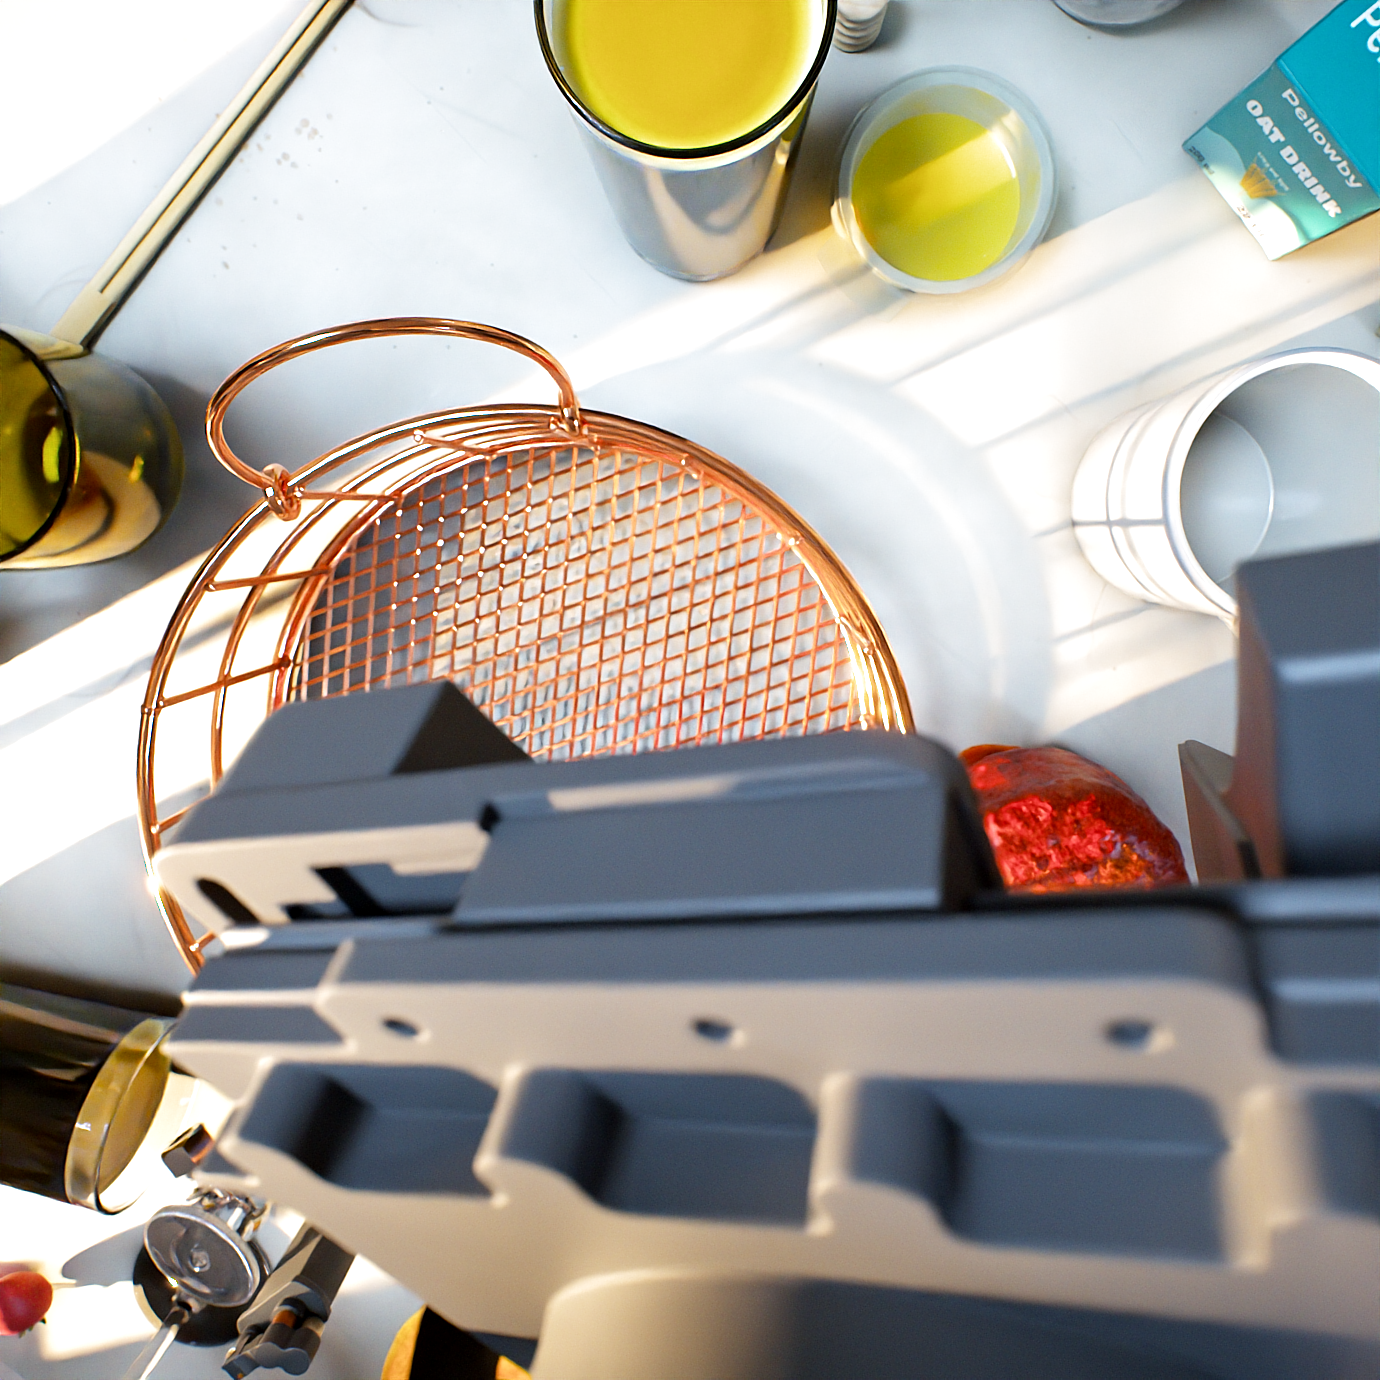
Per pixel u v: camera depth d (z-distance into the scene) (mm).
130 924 428
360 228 392
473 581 407
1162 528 310
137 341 399
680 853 61
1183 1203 51
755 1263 62
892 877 54
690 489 401
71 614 412
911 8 378
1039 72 379
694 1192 60
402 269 393
